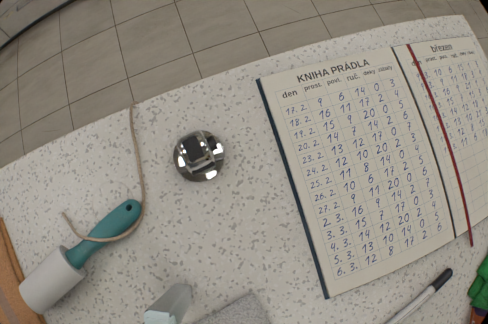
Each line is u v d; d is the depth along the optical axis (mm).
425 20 473
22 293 344
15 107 1378
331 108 435
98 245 393
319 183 420
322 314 405
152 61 1399
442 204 414
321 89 440
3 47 1433
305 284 411
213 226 424
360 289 409
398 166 423
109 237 396
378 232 410
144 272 415
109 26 1433
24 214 426
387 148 427
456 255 413
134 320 404
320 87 440
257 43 1408
